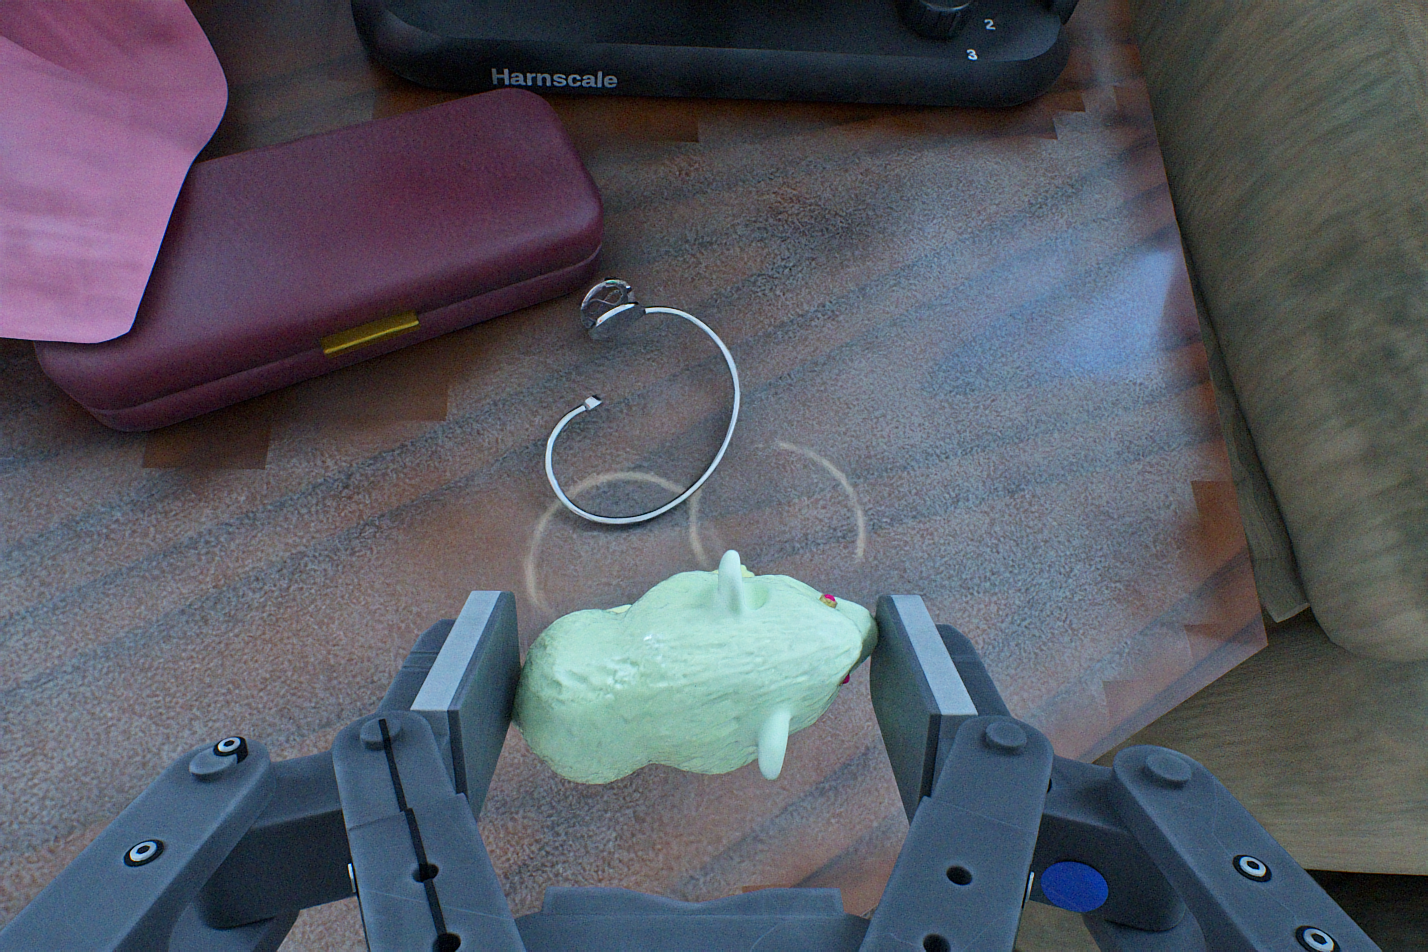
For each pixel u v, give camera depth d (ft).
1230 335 1.272
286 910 0.345
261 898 0.339
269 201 0.787
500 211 0.822
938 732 0.386
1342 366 1.067
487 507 0.826
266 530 0.785
